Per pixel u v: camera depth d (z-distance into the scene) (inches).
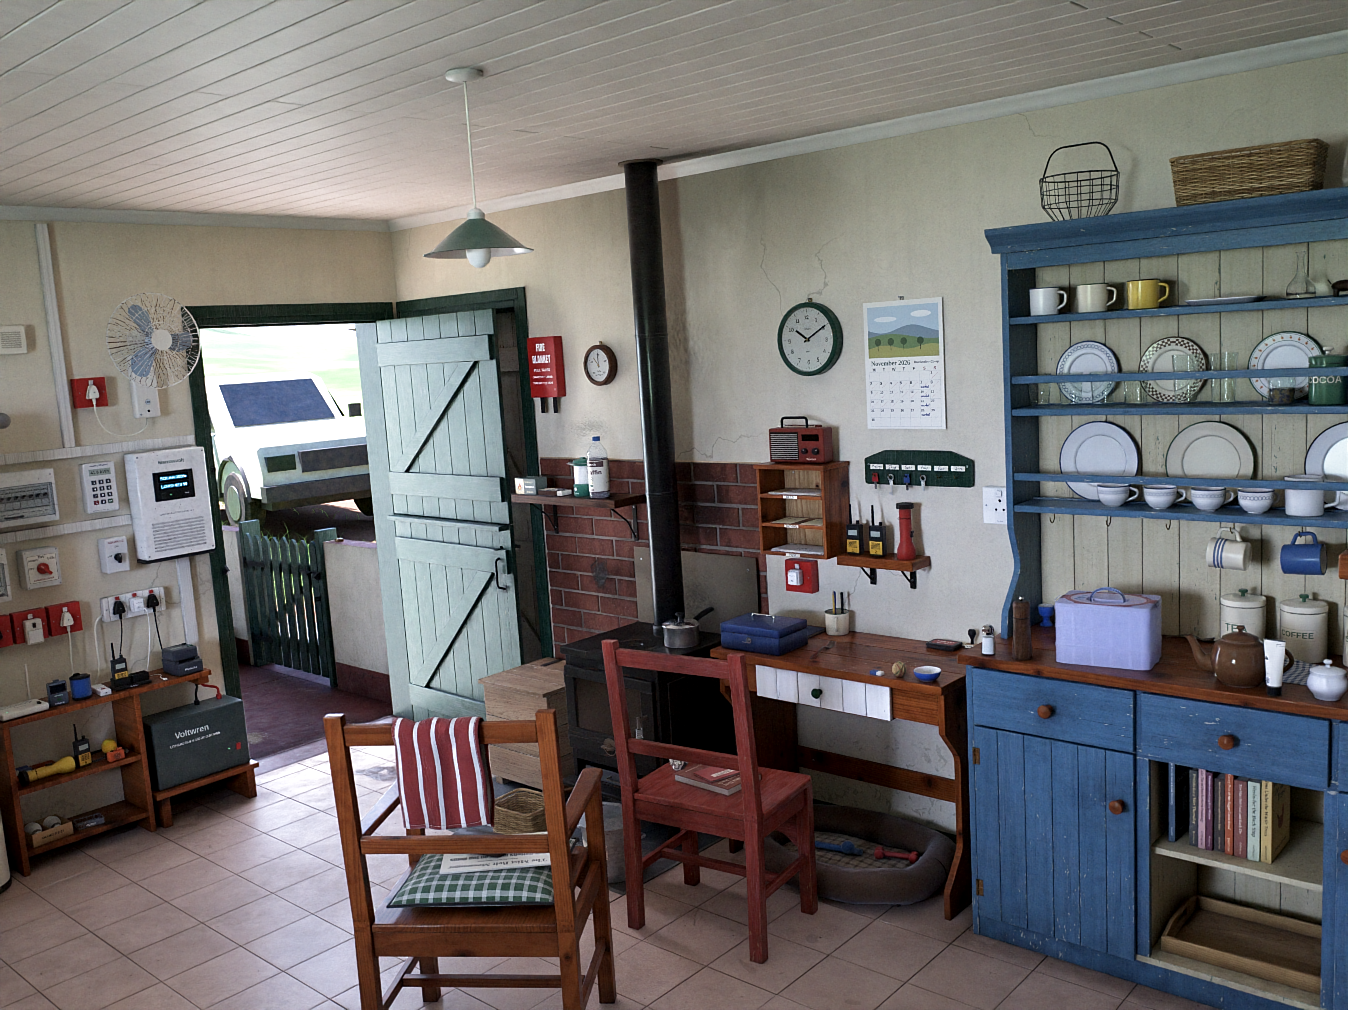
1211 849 122.40
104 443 185.91
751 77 119.52
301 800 195.09
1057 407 134.99
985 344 146.25
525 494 198.42
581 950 140.68
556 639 208.78
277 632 275.65
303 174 161.89
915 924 141.80
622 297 186.42
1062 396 139.91
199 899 160.54
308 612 264.63
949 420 151.09
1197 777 122.53
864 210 155.01
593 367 191.40
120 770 189.98
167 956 145.24
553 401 198.71
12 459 174.78
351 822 110.78
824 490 158.05
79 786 185.22
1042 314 133.84
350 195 185.08
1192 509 127.43
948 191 146.64
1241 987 118.41
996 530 148.87
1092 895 126.98
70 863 175.12
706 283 174.61
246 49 96.88
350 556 249.96
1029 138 138.76
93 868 172.86
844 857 155.20
